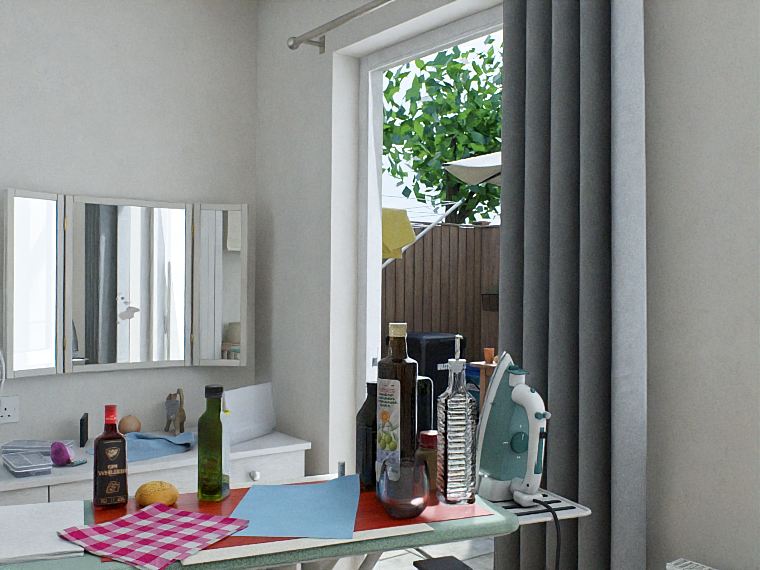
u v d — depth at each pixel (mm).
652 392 1630
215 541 1159
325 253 2645
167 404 2768
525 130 1697
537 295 1701
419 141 15001
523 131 1768
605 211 1602
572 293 1656
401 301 6570
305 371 2747
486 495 1517
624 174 1524
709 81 1528
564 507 1463
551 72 1641
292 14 2827
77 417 2648
